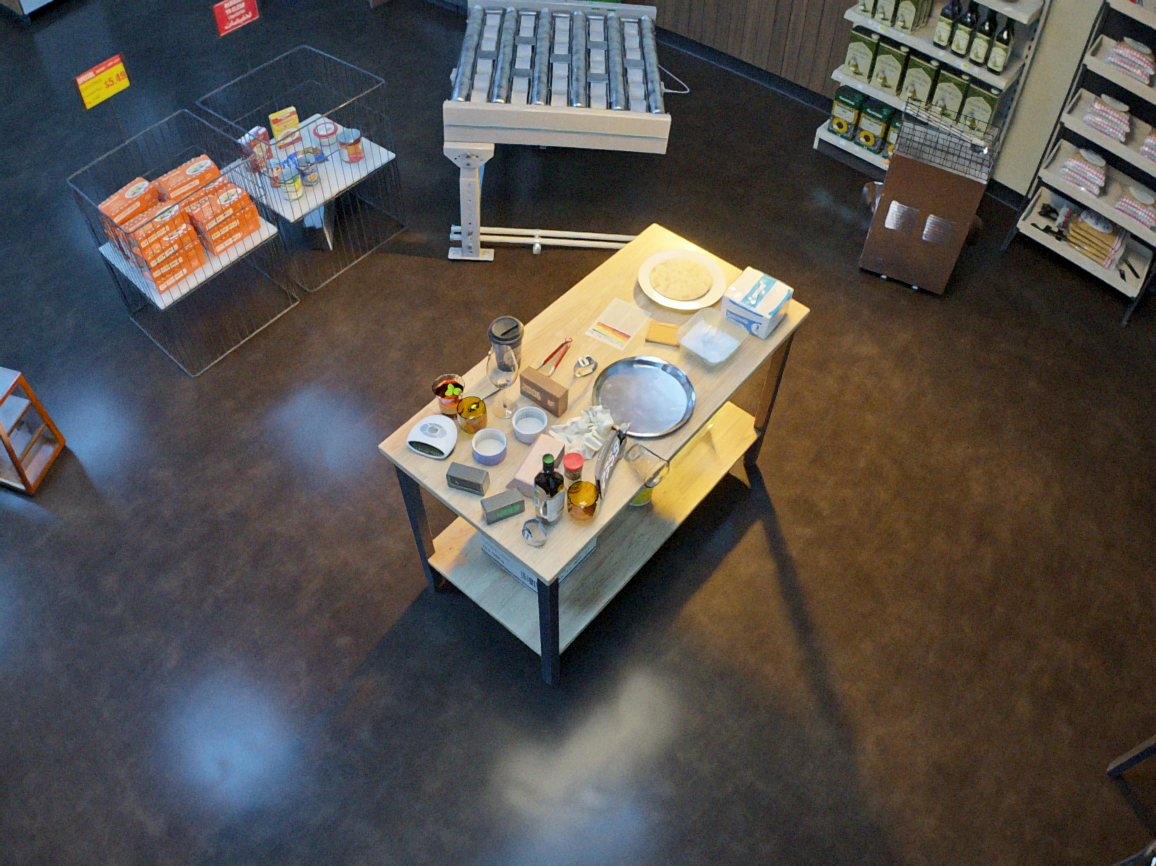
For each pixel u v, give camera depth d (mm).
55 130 4713
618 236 3919
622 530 2780
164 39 5368
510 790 2483
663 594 2884
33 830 2313
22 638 2723
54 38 5563
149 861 2293
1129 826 2311
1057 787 2420
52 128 4731
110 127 4682
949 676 2681
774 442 3266
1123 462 3206
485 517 2103
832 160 4392
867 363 3514
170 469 3177
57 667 2666
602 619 2829
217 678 2676
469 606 2855
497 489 2182
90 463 3190
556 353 2447
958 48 3506
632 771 2520
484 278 3801
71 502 3078
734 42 4786
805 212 4111
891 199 3464
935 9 3749
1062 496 3109
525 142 3394
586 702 2655
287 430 3293
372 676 2699
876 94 3956
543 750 2560
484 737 2584
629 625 2816
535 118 3301
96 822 2352
